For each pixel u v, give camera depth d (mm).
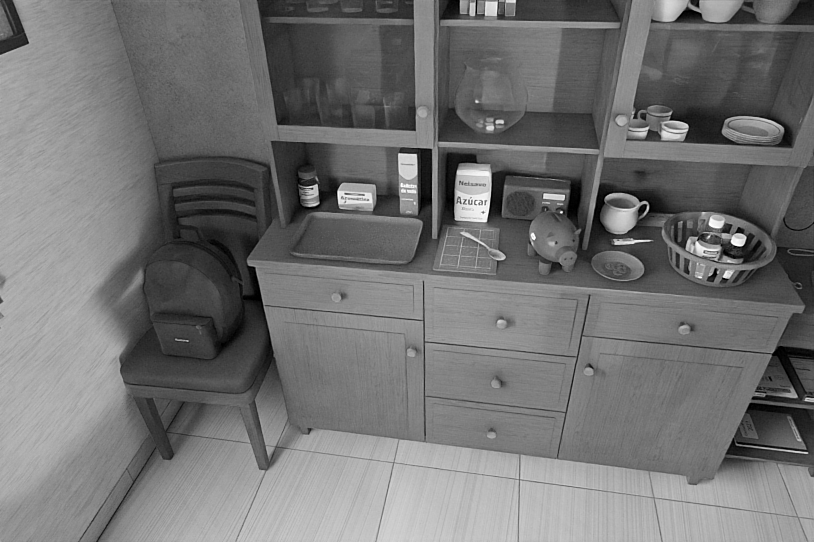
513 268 1629
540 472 2080
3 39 1391
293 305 1794
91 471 1864
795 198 1769
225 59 1824
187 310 1821
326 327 1822
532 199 1780
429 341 1783
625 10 1315
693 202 1819
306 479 2080
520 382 1816
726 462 2095
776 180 1558
